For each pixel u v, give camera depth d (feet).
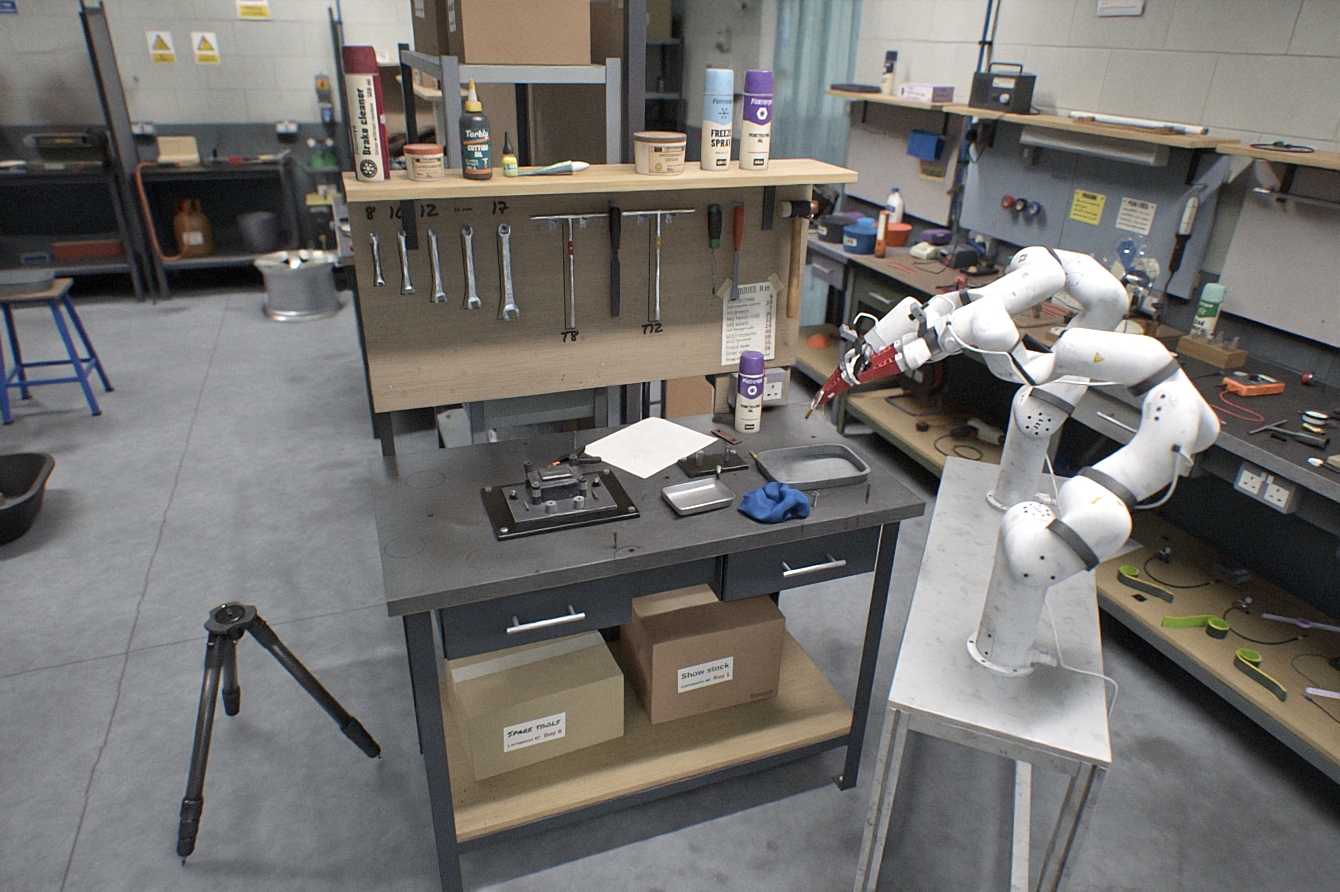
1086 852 7.036
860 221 14.907
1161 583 9.269
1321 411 7.746
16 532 10.721
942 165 13.464
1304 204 8.523
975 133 12.446
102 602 9.698
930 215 13.909
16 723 8.023
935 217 13.799
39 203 19.950
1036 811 7.396
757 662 7.313
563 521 5.791
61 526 11.107
